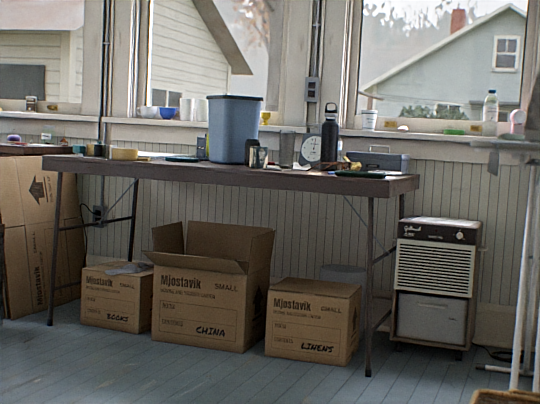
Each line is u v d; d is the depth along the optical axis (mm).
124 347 3135
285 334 3089
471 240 3112
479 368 3094
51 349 3051
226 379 2803
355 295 3123
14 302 3468
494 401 2197
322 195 3729
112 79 4050
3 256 3298
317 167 3467
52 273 3367
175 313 3211
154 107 3962
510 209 3440
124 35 4007
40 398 2506
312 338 3057
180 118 3903
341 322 3018
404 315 3270
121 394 2586
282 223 3809
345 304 3008
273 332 3102
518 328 2489
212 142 3459
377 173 2978
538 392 2354
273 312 3095
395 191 2947
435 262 3167
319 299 3037
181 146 3964
